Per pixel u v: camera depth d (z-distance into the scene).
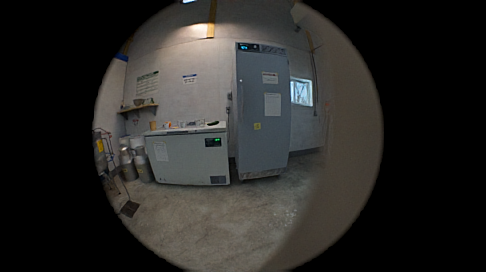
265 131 1.368
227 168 1.447
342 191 0.052
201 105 1.931
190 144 1.324
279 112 1.336
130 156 1.297
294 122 2.200
